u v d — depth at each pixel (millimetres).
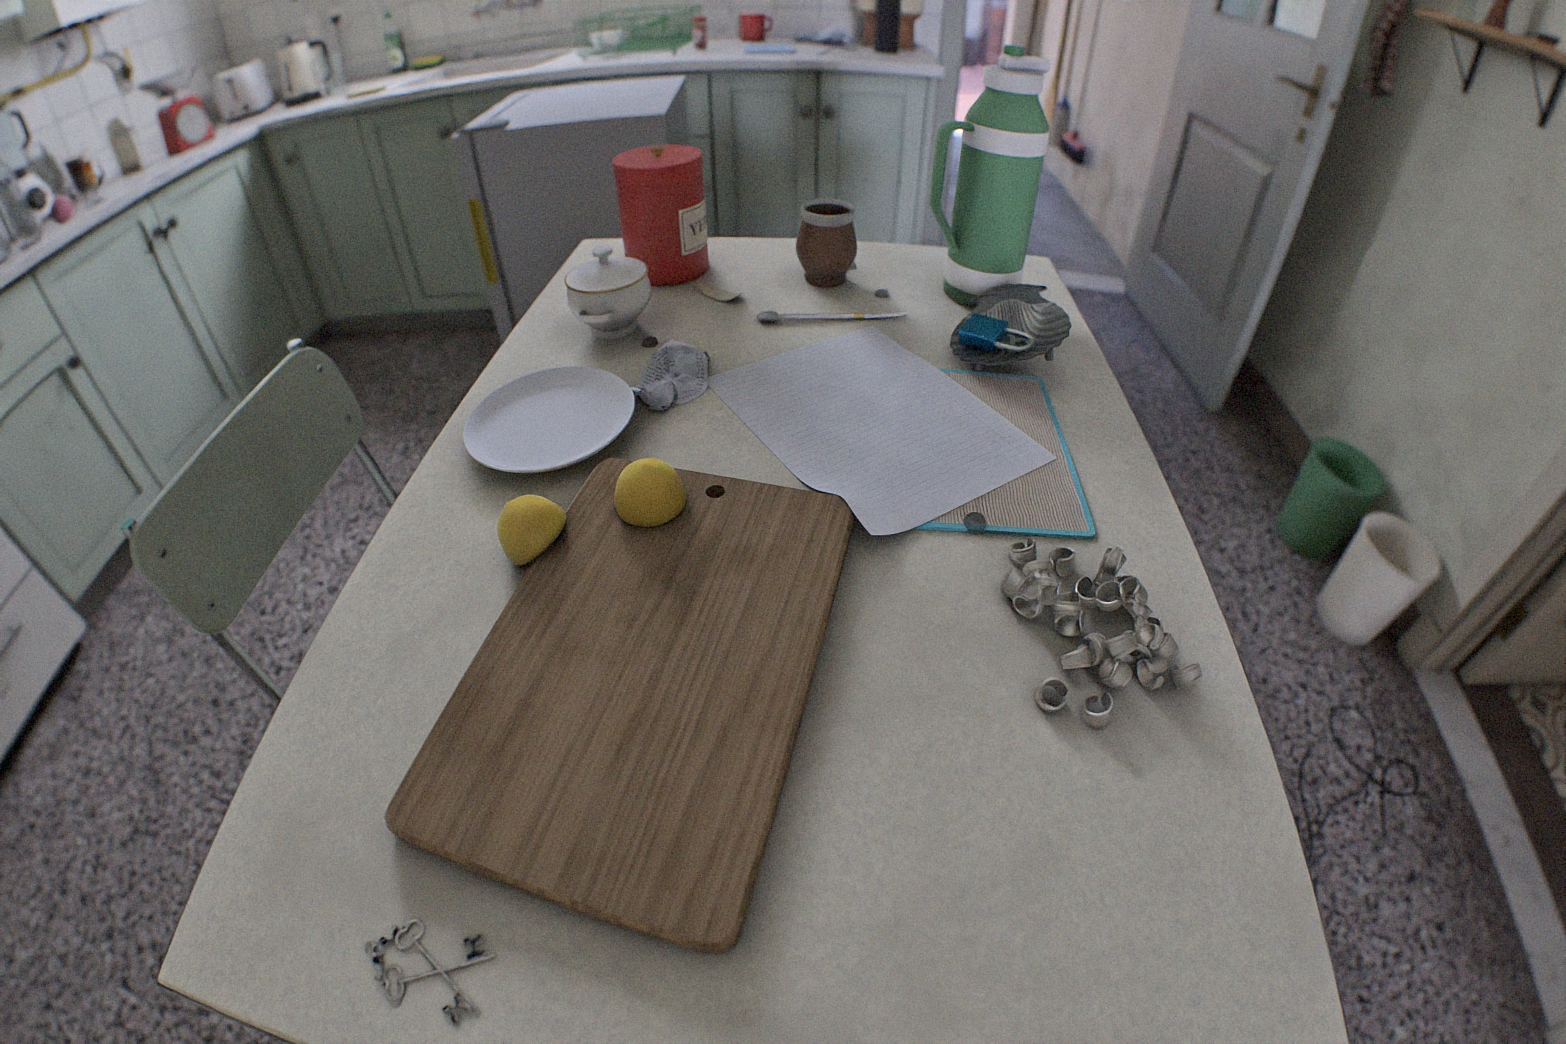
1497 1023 724
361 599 482
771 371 689
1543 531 922
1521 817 985
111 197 1273
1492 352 1038
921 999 303
